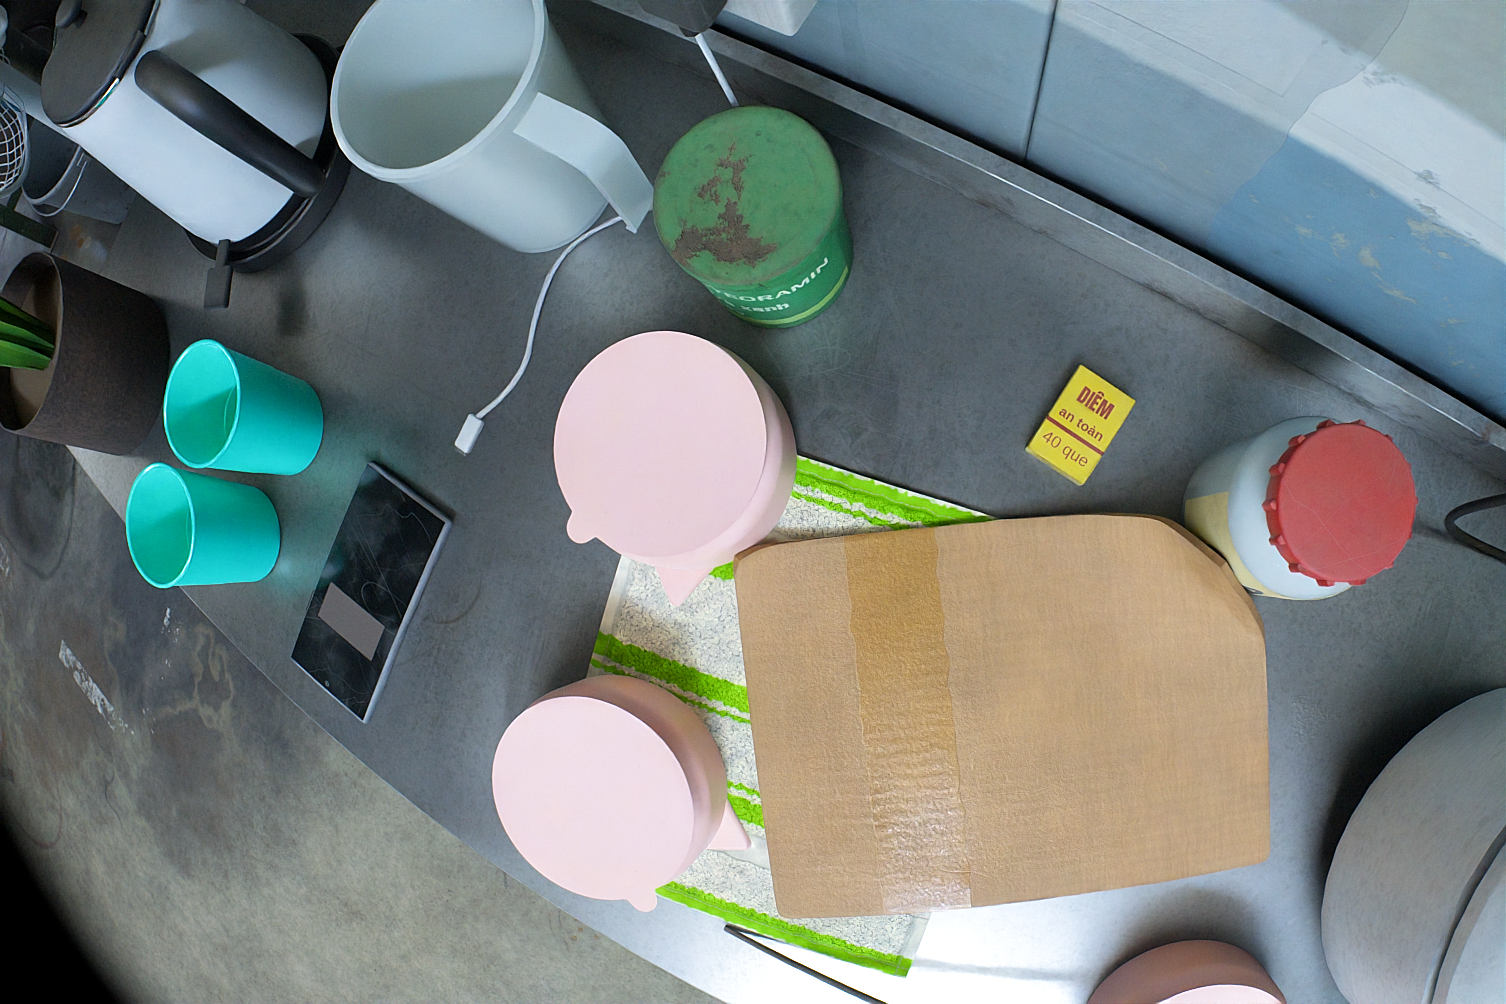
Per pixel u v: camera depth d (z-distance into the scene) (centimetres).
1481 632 48.6
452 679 48.8
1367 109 30.8
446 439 51.7
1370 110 30.7
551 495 51.0
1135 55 35.9
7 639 123.1
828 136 55.0
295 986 111.6
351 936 114.9
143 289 54.1
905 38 44.1
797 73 50.4
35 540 128.0
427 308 53.3
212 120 36.9
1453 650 48.4
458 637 49.4
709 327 52.8
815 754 47.3
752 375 47.5
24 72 81.0
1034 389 51.9
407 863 118.4
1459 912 29.9
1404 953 32.1
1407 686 48.1
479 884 118.2
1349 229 39.3
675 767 41.9
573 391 46.1
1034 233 53.6
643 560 45.5
